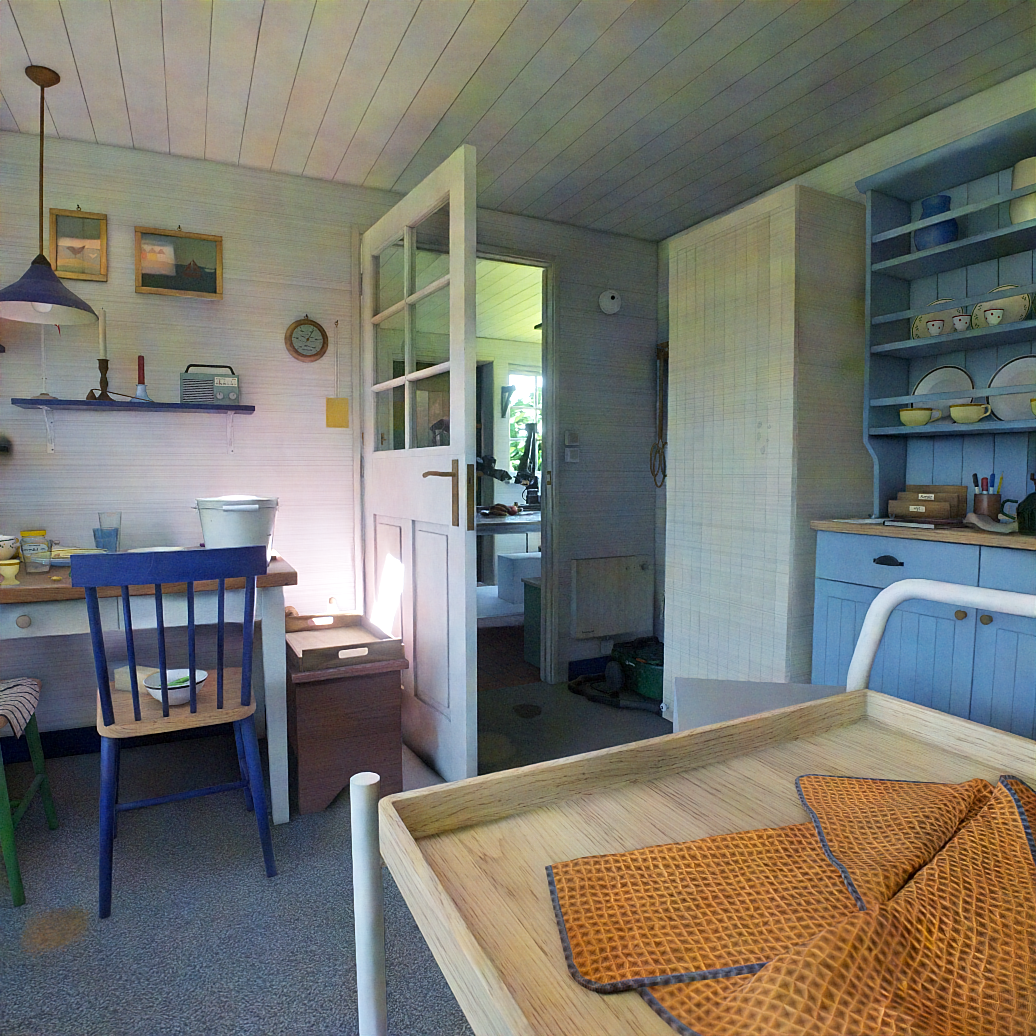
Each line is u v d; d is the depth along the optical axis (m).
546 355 3.117
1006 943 0.340
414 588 2.336
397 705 2.049
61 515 2.260
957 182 1.939
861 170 2.272
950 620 1.643
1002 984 0.314
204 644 2.495
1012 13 1.535
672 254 2.468
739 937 0.356
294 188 2.535
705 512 2.356
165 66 1.802
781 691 1.148
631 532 3.344
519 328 5.337
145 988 1.240
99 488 2.308
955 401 1.989
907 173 1.898
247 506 1.772
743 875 0.414
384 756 2.039
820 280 2.015
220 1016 1.180
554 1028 0.301
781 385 2.030
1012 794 0.473
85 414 2.274
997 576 1.536
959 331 1.797
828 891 0.394
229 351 2.472
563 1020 0.306
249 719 1.611
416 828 0.475
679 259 2.434
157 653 2.424
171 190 2.346
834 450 2.086
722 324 2.248
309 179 2.557
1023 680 1.486
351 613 2.418
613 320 3.221
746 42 1.714
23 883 1.554
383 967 0.485
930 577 1.689
